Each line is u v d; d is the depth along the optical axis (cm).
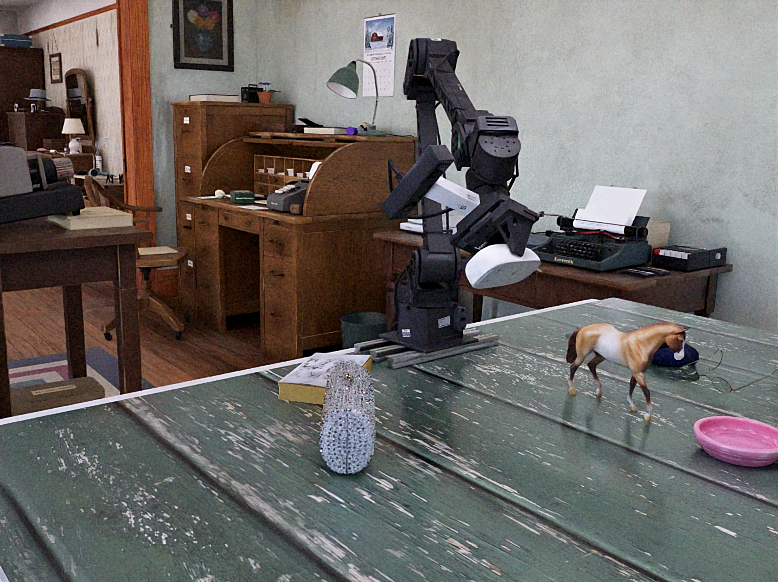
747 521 85.8
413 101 406.5
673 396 126.3
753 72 264.1
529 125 346.2
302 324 377.3
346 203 380.4
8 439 103.2
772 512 87.9
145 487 90.8
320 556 77.3
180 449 101.7
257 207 400.5
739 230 274.9
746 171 270.3
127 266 176.4
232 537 80.4
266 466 97.3
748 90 266.2
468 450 103.6
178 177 492.2
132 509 85.6
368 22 427.9
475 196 102.2
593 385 131.0
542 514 86.7
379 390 126.3
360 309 399.7
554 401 123.0
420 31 395.8
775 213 263.9
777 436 104.3
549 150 338.9
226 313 444.2
